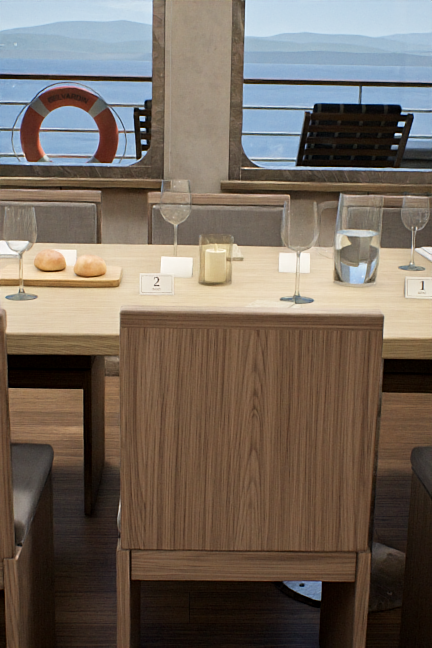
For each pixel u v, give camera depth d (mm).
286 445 1786
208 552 1850
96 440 3099
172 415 1766
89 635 2381
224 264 2459
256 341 1728
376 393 1760
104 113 8105
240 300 2310
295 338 1727
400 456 3505
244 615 2481
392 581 2634
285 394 1757
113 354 2021
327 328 1723
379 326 1723
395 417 3890
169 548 1843
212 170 4129
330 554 1855
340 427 1778
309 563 1858
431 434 3719
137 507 1817
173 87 4049
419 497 2169
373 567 2704
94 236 3215
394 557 2762
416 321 2154
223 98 4064
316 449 1789
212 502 1817
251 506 1820
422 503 2146
